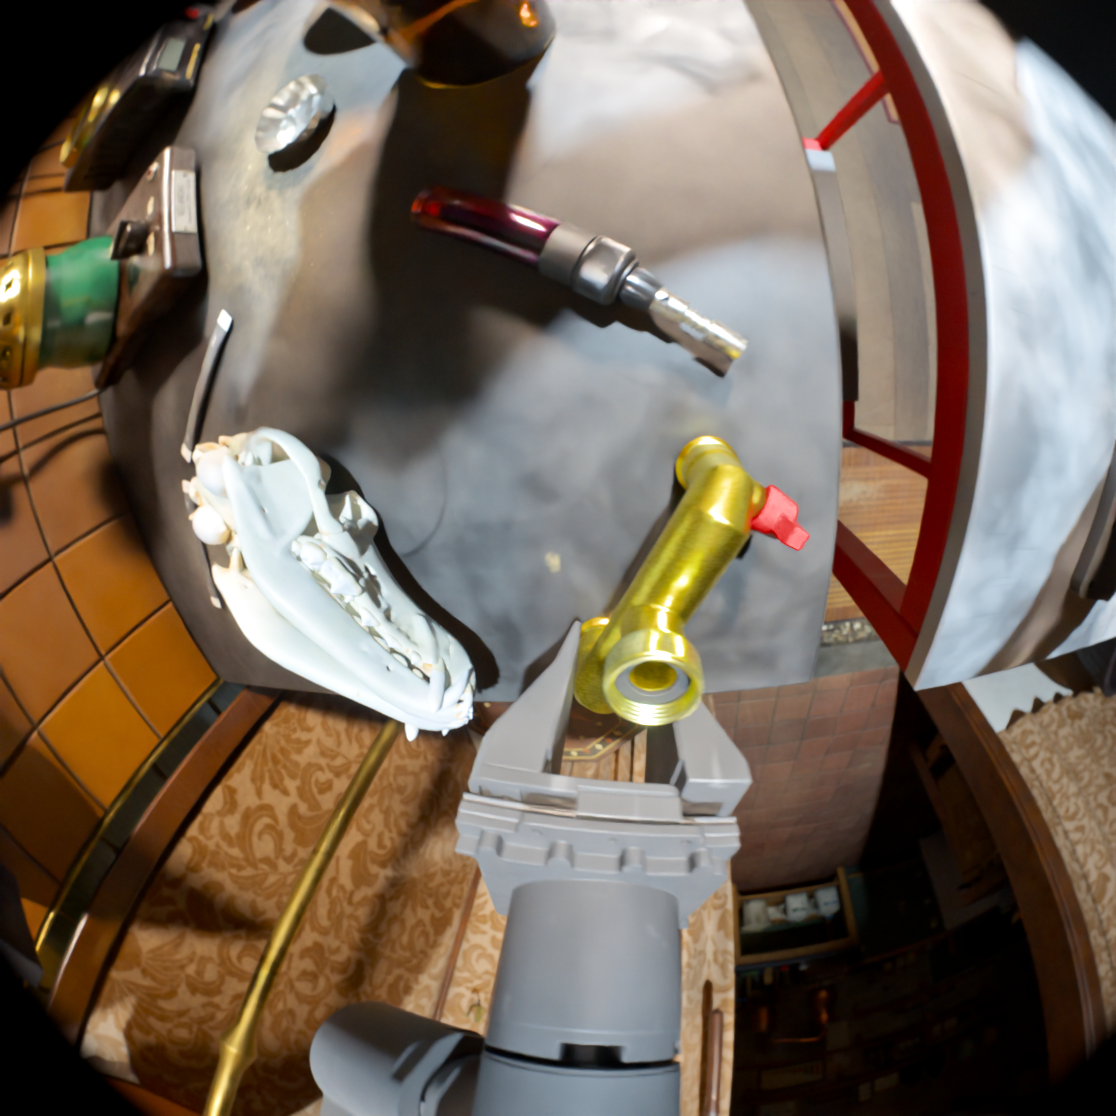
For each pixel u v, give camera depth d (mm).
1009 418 102
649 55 69
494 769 104
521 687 242
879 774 1635
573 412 158
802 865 2270
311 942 319
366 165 102
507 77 79
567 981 68
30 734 85
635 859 90
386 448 174
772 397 144
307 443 176
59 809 89
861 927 1808
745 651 208
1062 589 131
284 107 68
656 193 108
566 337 143
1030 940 283
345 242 123
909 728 1444
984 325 89
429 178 108
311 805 419
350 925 398
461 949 617
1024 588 137
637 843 92
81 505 160
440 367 153
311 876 250
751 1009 1672
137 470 197
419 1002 450
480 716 788
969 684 922
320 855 271
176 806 223
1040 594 136
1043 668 821
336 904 391
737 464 125
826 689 1366
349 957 365
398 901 519
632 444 162
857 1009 1445
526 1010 62
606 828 91
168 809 212
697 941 536
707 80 73
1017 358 88
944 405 134
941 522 153
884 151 466
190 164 68
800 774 1655
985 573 138
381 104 82
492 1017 65
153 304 106
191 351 148
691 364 142
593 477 171
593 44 67
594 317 137
